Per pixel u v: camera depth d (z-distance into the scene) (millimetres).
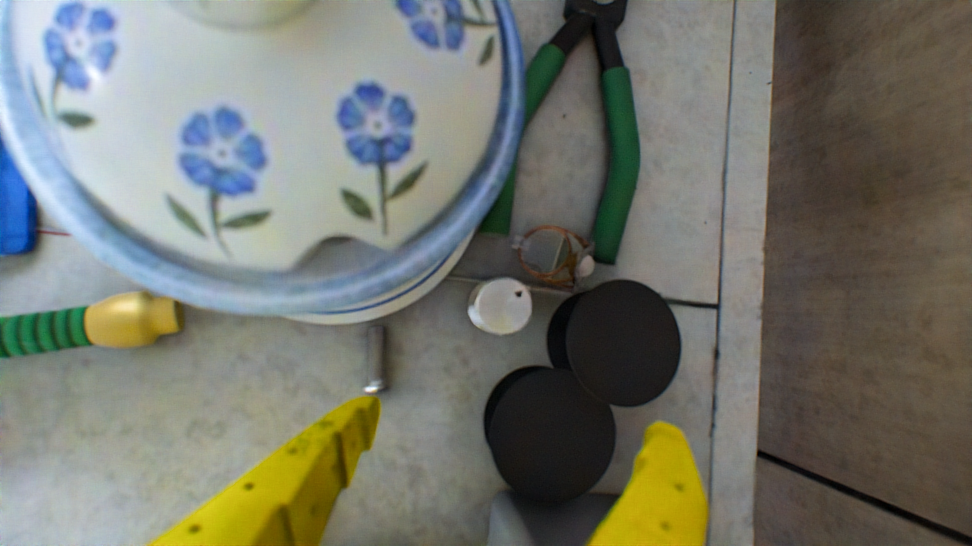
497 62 90
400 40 74
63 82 69
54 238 160
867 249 227
